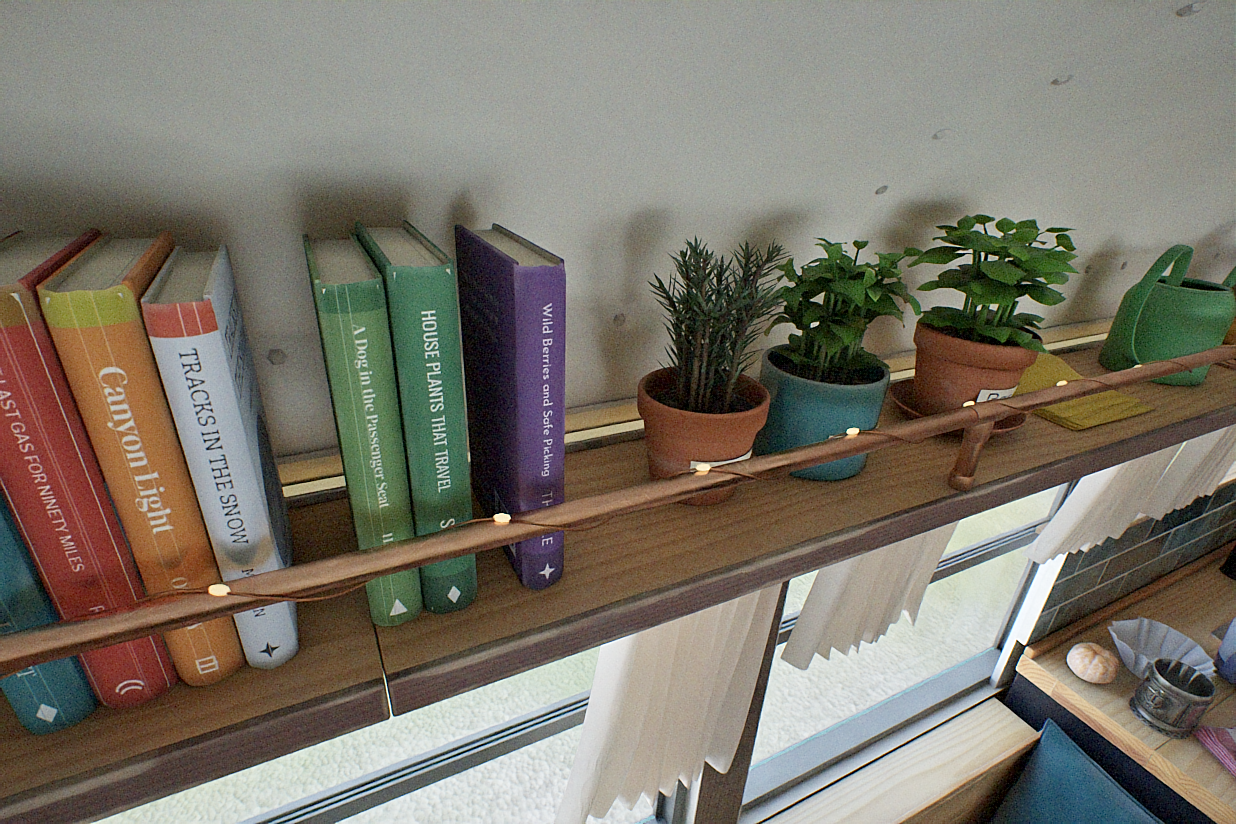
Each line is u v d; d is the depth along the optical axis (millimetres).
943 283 487
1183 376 632
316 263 262
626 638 522
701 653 593
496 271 275
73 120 226
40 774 227
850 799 962
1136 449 526
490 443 340
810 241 492
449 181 320
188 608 221
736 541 370
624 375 478
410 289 235
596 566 345
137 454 215
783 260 492
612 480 427
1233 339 756
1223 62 363
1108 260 716
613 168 347
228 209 293
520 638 295
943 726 1087
